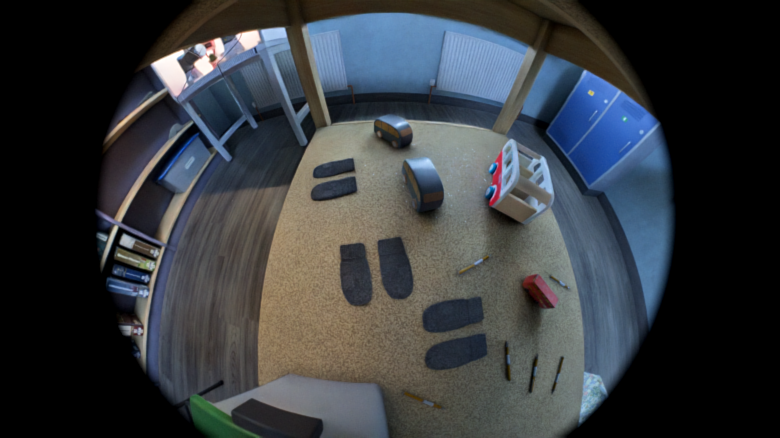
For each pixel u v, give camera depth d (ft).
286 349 0.895
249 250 2.063
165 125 1.599
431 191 1.313
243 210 2.455
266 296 1.114
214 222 2.321
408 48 2.894
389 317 1.077
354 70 3.467
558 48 0.672
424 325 1.022
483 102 4.117
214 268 1.849
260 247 2.097
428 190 1.309
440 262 1.287
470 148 2.057
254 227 2.273
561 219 2.248
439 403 0.673
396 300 1.144
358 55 3.066
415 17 2.105
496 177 1.571
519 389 0.607
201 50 0.891
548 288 0.898
